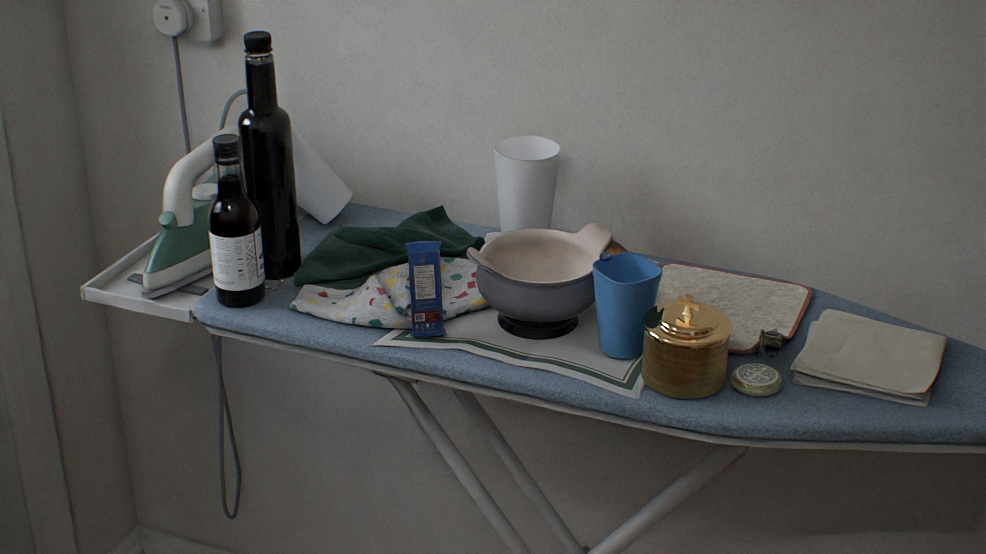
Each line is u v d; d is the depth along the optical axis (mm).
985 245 1628
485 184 1856
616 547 1751
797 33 1607
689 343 1429
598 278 1498
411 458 2112
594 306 1640
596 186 1793
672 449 1922
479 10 1750
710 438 1451
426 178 1887
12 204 1946
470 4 1752
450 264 1702
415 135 1865
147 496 2380
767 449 1863
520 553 1761
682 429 1449
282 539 2296
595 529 2034
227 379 2189
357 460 2156
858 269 1703
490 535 2117
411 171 1892
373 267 1699
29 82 1965
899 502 1819
